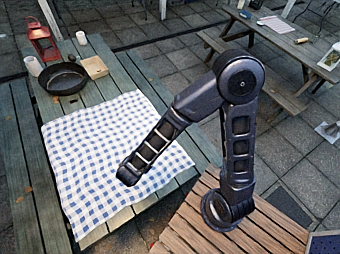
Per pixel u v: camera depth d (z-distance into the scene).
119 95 1.419
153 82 1.971
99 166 1.077
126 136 1.213
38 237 1.091
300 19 4.400
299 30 2.395
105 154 1.124
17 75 2.425
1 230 1.446
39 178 1.285
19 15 3.269
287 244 0.858
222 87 0.418
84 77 1.384
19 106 1.619
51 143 1.127
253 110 0.457
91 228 0.894
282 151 2.145
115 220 0.925
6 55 2.628
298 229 0.900
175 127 0.499
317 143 2.265
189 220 0.875
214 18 3.973
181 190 1.769
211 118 2.329
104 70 1.482
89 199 0.969
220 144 2.115
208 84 0.431
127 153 1.143
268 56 3.307
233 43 3.447
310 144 2.245
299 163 2.074
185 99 0.456
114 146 1.162
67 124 1.221
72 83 1.436
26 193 1.222
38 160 1.358
